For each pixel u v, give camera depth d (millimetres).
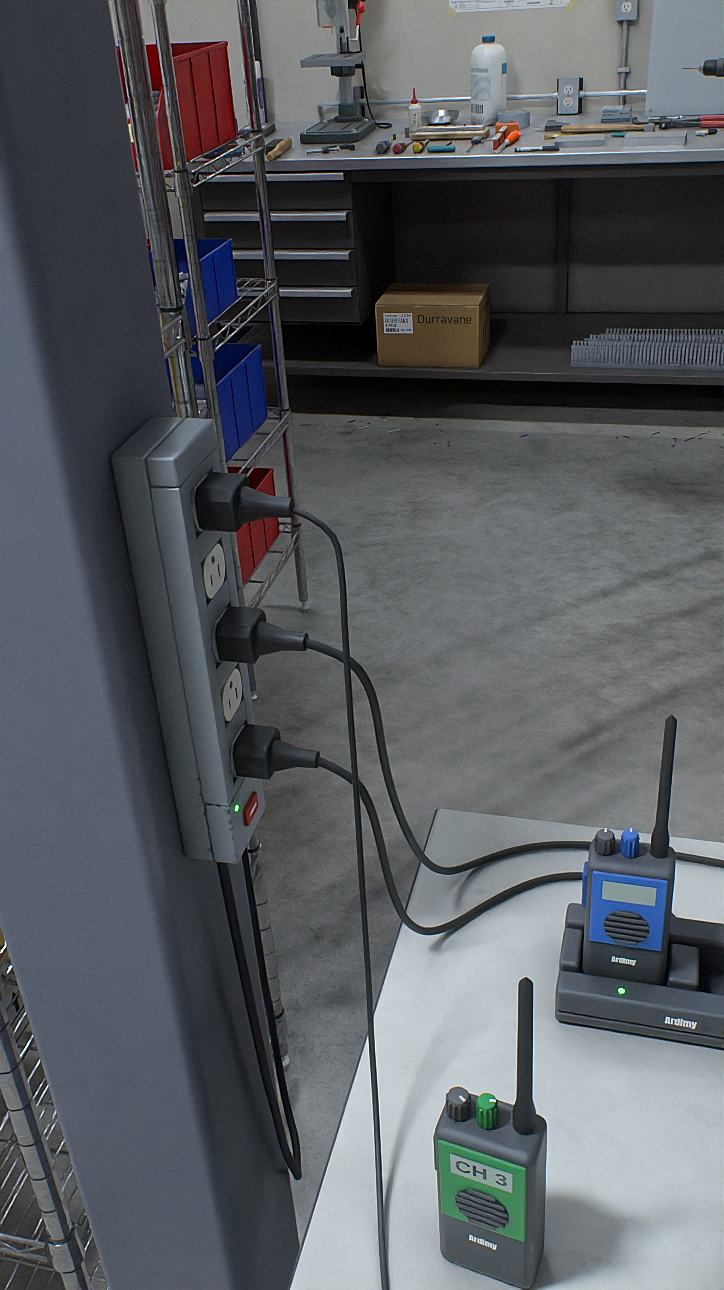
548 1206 710
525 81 4257
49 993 871
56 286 590
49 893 811
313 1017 1973
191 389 1297
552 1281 672
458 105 4355
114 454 659
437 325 4037
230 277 2513
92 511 646
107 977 843
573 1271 676
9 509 647
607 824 2334
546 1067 793
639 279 4425
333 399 4483
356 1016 1969
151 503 668
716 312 4417
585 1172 727
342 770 776
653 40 4005
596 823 2339
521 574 3223
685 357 3912
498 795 2431
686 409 4164
